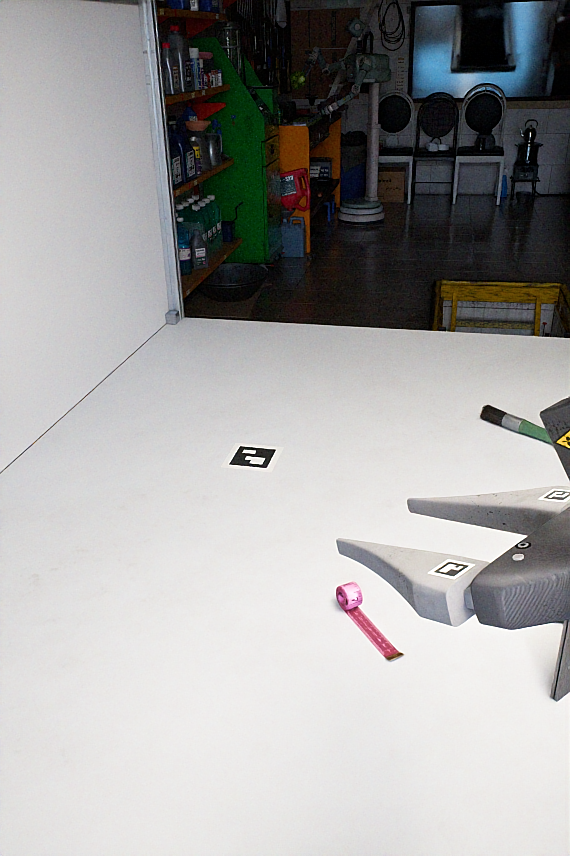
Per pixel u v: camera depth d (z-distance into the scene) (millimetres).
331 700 780
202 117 4722
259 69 6150
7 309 1199
